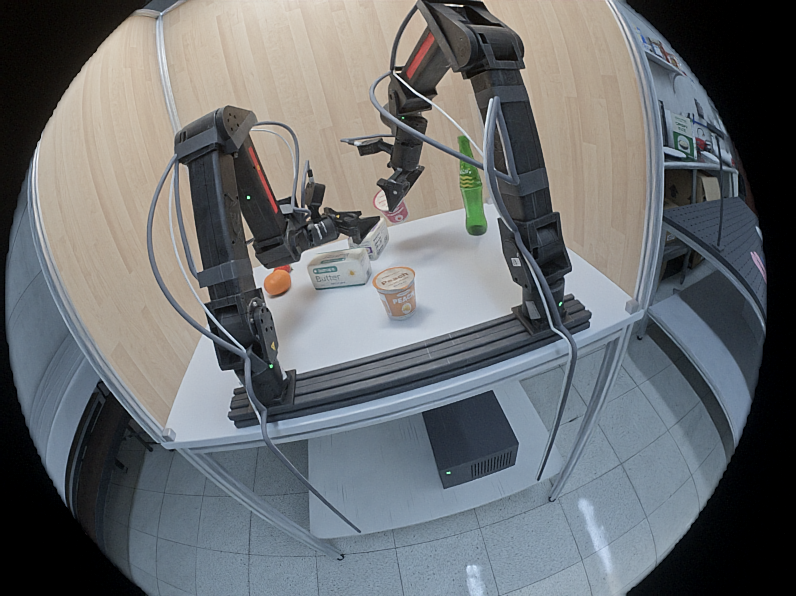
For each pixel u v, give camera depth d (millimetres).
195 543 938
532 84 517
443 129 812
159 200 593
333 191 864
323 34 626
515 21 437
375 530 797
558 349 418
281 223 523
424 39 348
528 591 617
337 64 680
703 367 818
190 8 462
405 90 475
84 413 1160
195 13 483
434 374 424
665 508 600
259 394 393
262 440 447
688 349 934
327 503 470
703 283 1175
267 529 1025
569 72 390
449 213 930
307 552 926
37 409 750
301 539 721
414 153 595
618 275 477
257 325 373
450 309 554
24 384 732
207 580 765
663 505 620
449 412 953
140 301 480
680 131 1059
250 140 434
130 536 872
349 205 892
